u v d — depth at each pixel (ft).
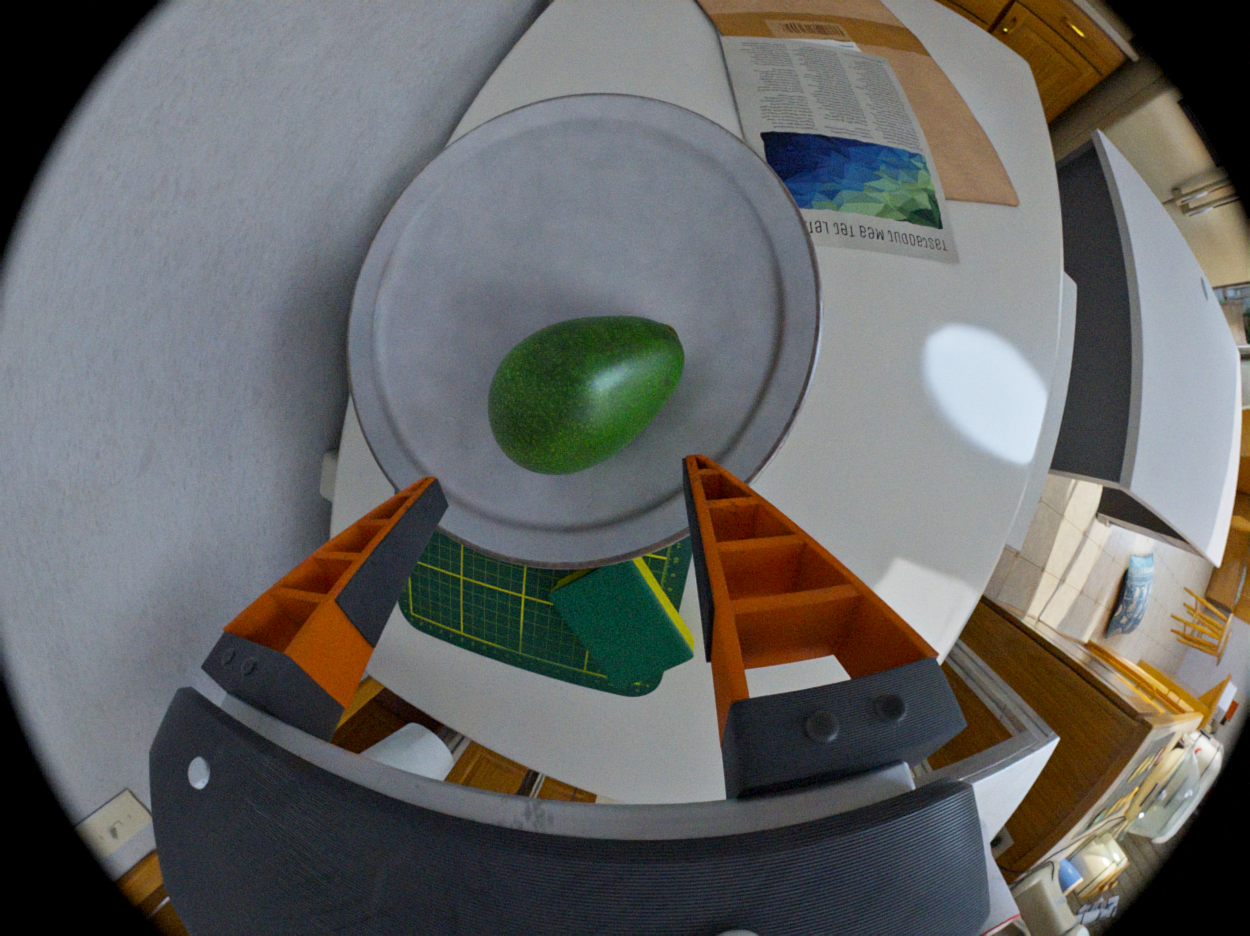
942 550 0.674
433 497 0.361
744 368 0.601
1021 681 1.749
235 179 0.378
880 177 0.574
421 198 0.603
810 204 0.618
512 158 0.600
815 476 0.702
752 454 0.569
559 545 0.639
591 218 0.659
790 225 0.509
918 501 0.673
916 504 0.674
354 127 0.594
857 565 0.709
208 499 0.627
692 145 0.527
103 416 0.259
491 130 0.553
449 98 0.809
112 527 0.307
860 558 0.707
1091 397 1.189
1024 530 0.670
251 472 0.772
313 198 0.624
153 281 0.299
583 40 0.621
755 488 0.723
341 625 0.213
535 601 0.813
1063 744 1.019
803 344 0.535
